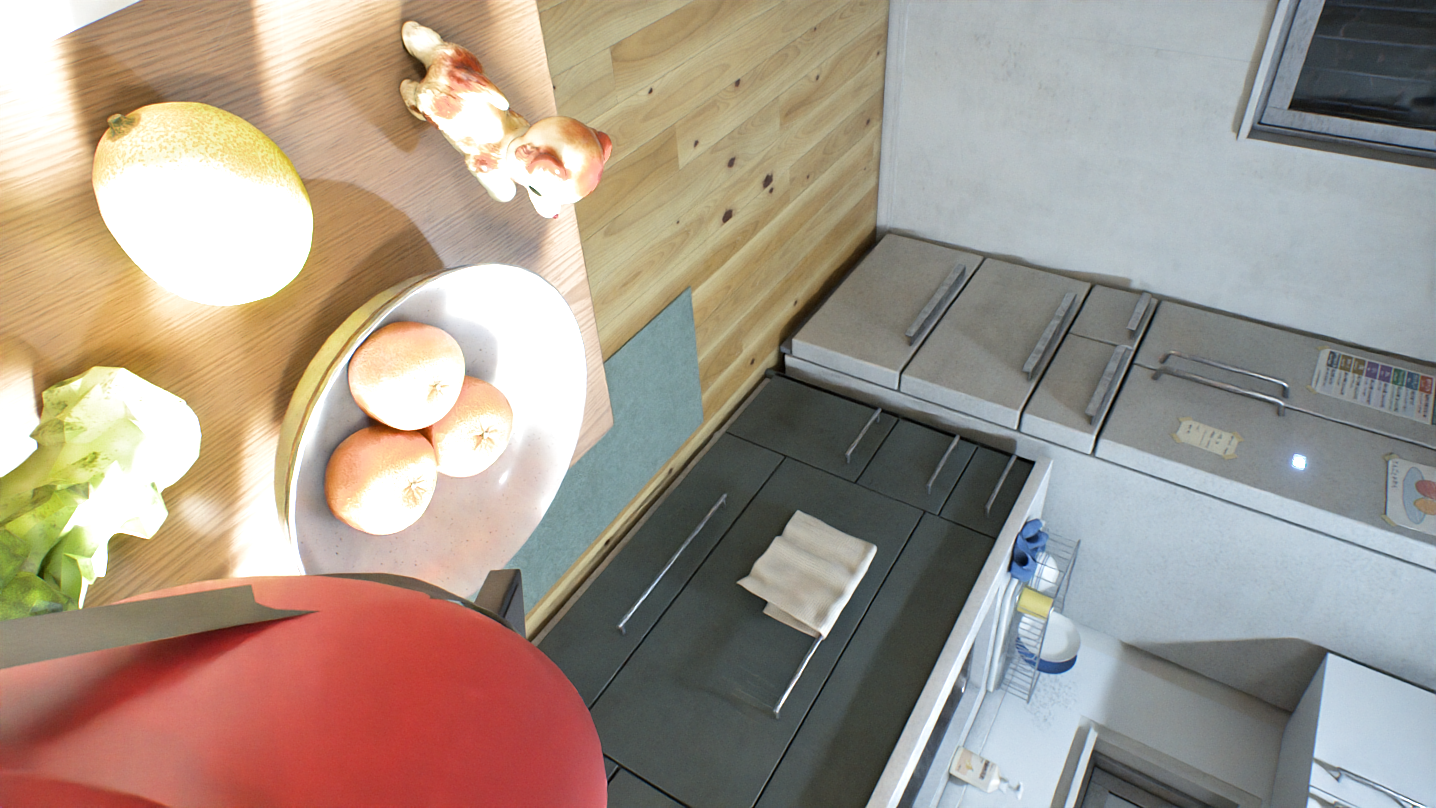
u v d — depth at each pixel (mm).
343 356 452
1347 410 2377
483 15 553
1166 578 2475
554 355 621
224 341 472
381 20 495
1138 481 2348
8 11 359
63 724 74
